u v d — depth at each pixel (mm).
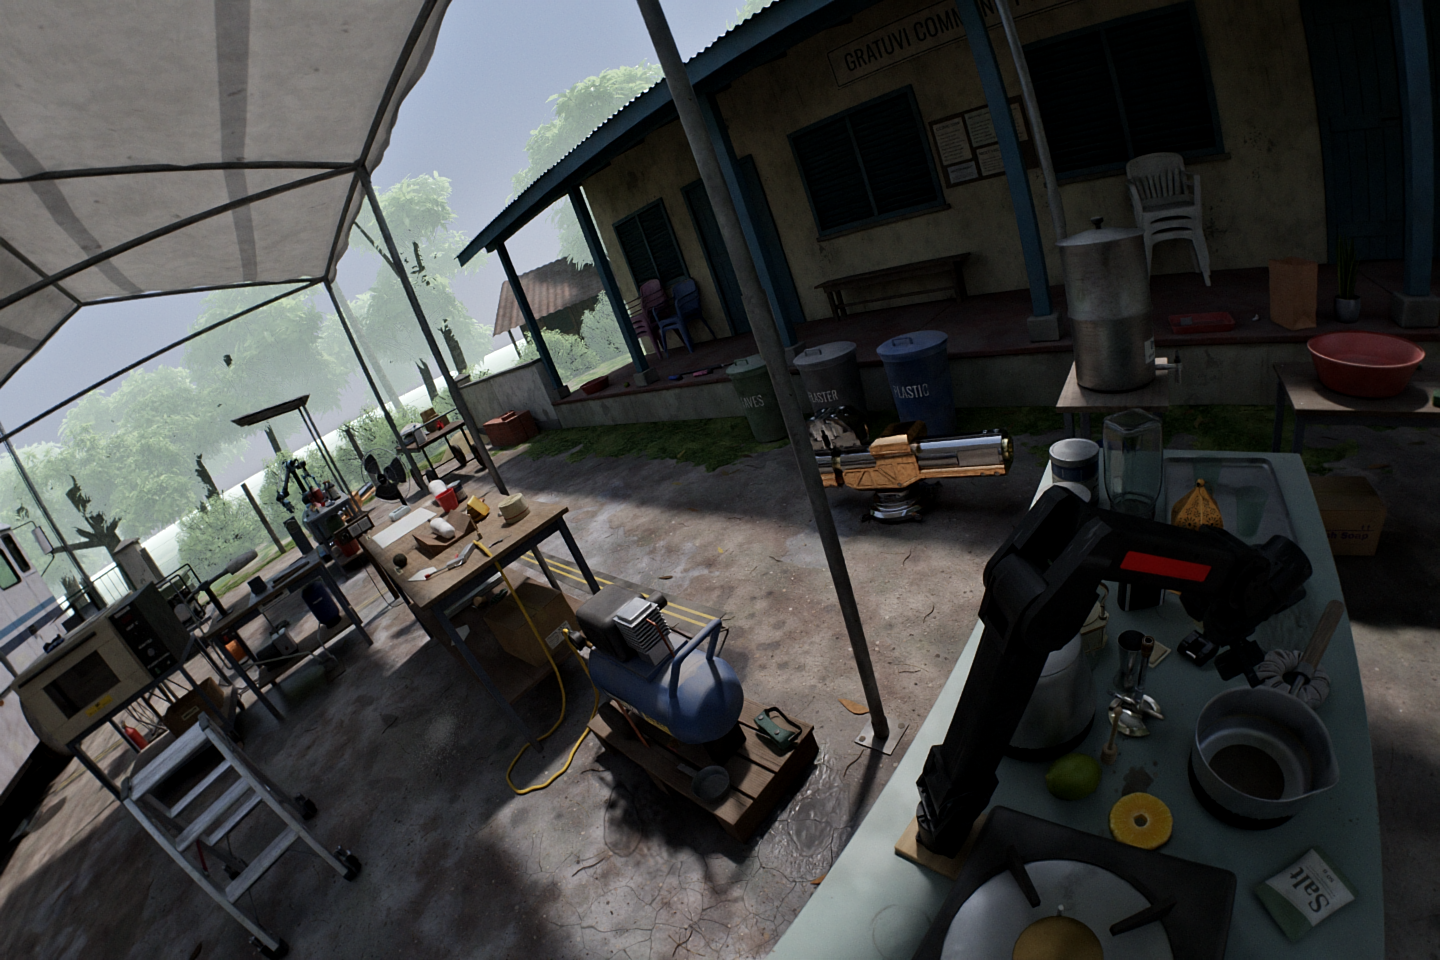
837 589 1304
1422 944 402
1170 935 303
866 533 2613
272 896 1441
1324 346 1216
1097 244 1070
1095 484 984
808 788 1461
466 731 2174
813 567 2513
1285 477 809
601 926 1209
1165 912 314
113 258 1772
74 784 2545
